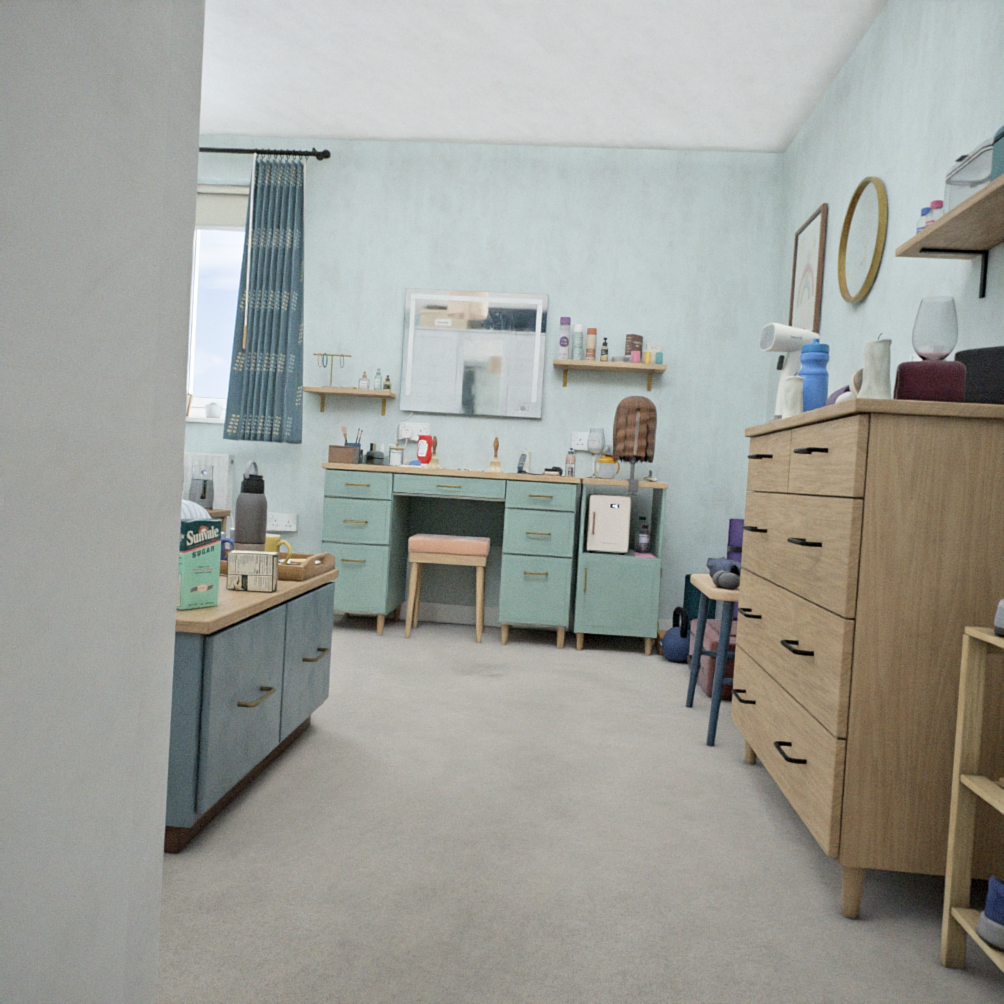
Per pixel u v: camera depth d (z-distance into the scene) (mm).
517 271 4175
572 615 4184
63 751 161
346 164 4226
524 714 2689
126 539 180
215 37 3285
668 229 4116
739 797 2080
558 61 3305
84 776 169
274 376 4105
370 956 1310
